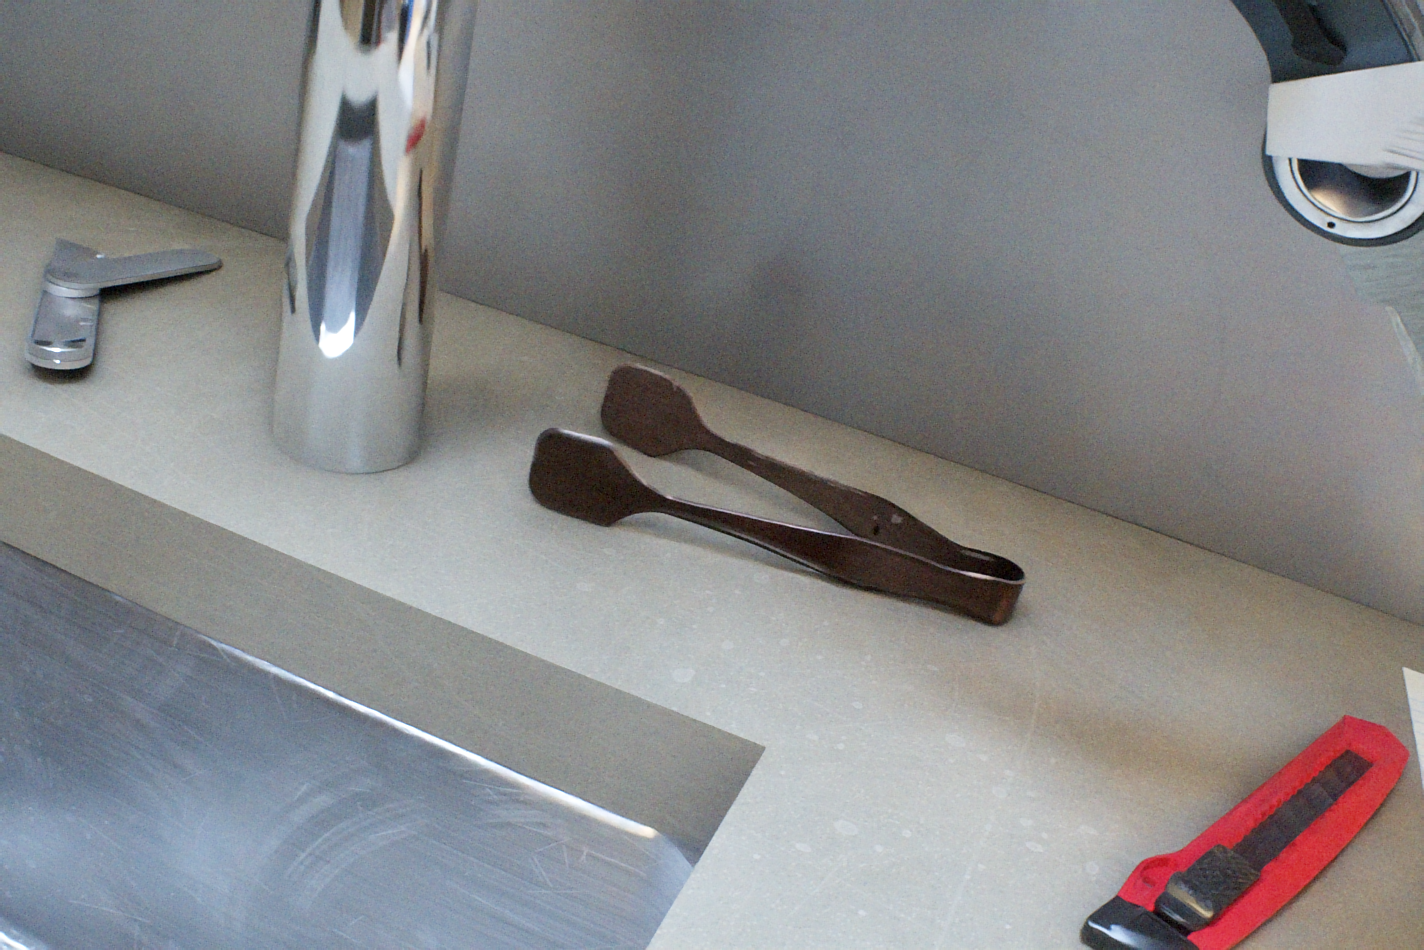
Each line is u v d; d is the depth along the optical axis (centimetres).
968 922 30.6
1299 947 31.7
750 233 51.8
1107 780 36.4
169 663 41.5
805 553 42.2
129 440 41.8
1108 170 46.2
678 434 46.9
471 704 37.9
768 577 42.3
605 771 37.1
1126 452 49.9
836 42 47.8
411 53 36.7
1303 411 47.0
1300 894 33.5
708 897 29.8
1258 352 46.8
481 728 38.1
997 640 41.7
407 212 39.1
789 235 51.3
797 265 51.6
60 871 48.5
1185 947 29.9
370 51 36.4
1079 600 44.9
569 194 53.7
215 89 57.6
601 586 40.0
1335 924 32.7
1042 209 47.6
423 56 36.9
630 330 55.2
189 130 58.9
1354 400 46.2
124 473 40.1
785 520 45.7
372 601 37.7
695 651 38.0
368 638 38.3
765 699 36.7
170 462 41.2
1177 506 50.0
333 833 41.8
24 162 62.5
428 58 37.0
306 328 40.6
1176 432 48.9
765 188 50.9
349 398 41.4
